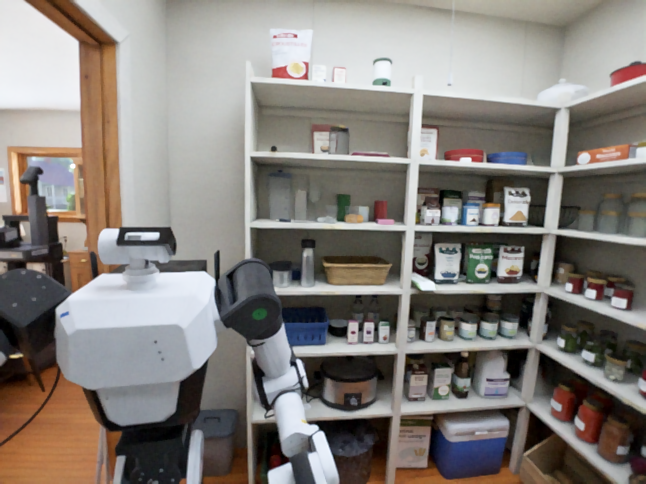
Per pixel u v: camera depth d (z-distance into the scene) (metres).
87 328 0.473
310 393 1.586
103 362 0.490
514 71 1.622
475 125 1.619
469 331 1.506
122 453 0.567
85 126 1.023
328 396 1.467
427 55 1.562
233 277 0.679
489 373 1.546
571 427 1.343
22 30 1.763
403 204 1.654
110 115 1.027
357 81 1.542
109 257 0.513
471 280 1.494
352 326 1.436
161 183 1.417
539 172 1.425
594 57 1.448
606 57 1.387
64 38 1.877
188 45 1.434
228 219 1.565
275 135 1.535
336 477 0.513
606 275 1.320
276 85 1.219
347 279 1.410
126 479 0.614
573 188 1.582
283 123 1.531
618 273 1.341
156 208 1.369
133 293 0.528
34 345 0.516
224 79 1.473
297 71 1.310
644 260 1.232
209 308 0.564
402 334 1.396
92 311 0.489
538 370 1.566
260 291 0.590
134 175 1.165
